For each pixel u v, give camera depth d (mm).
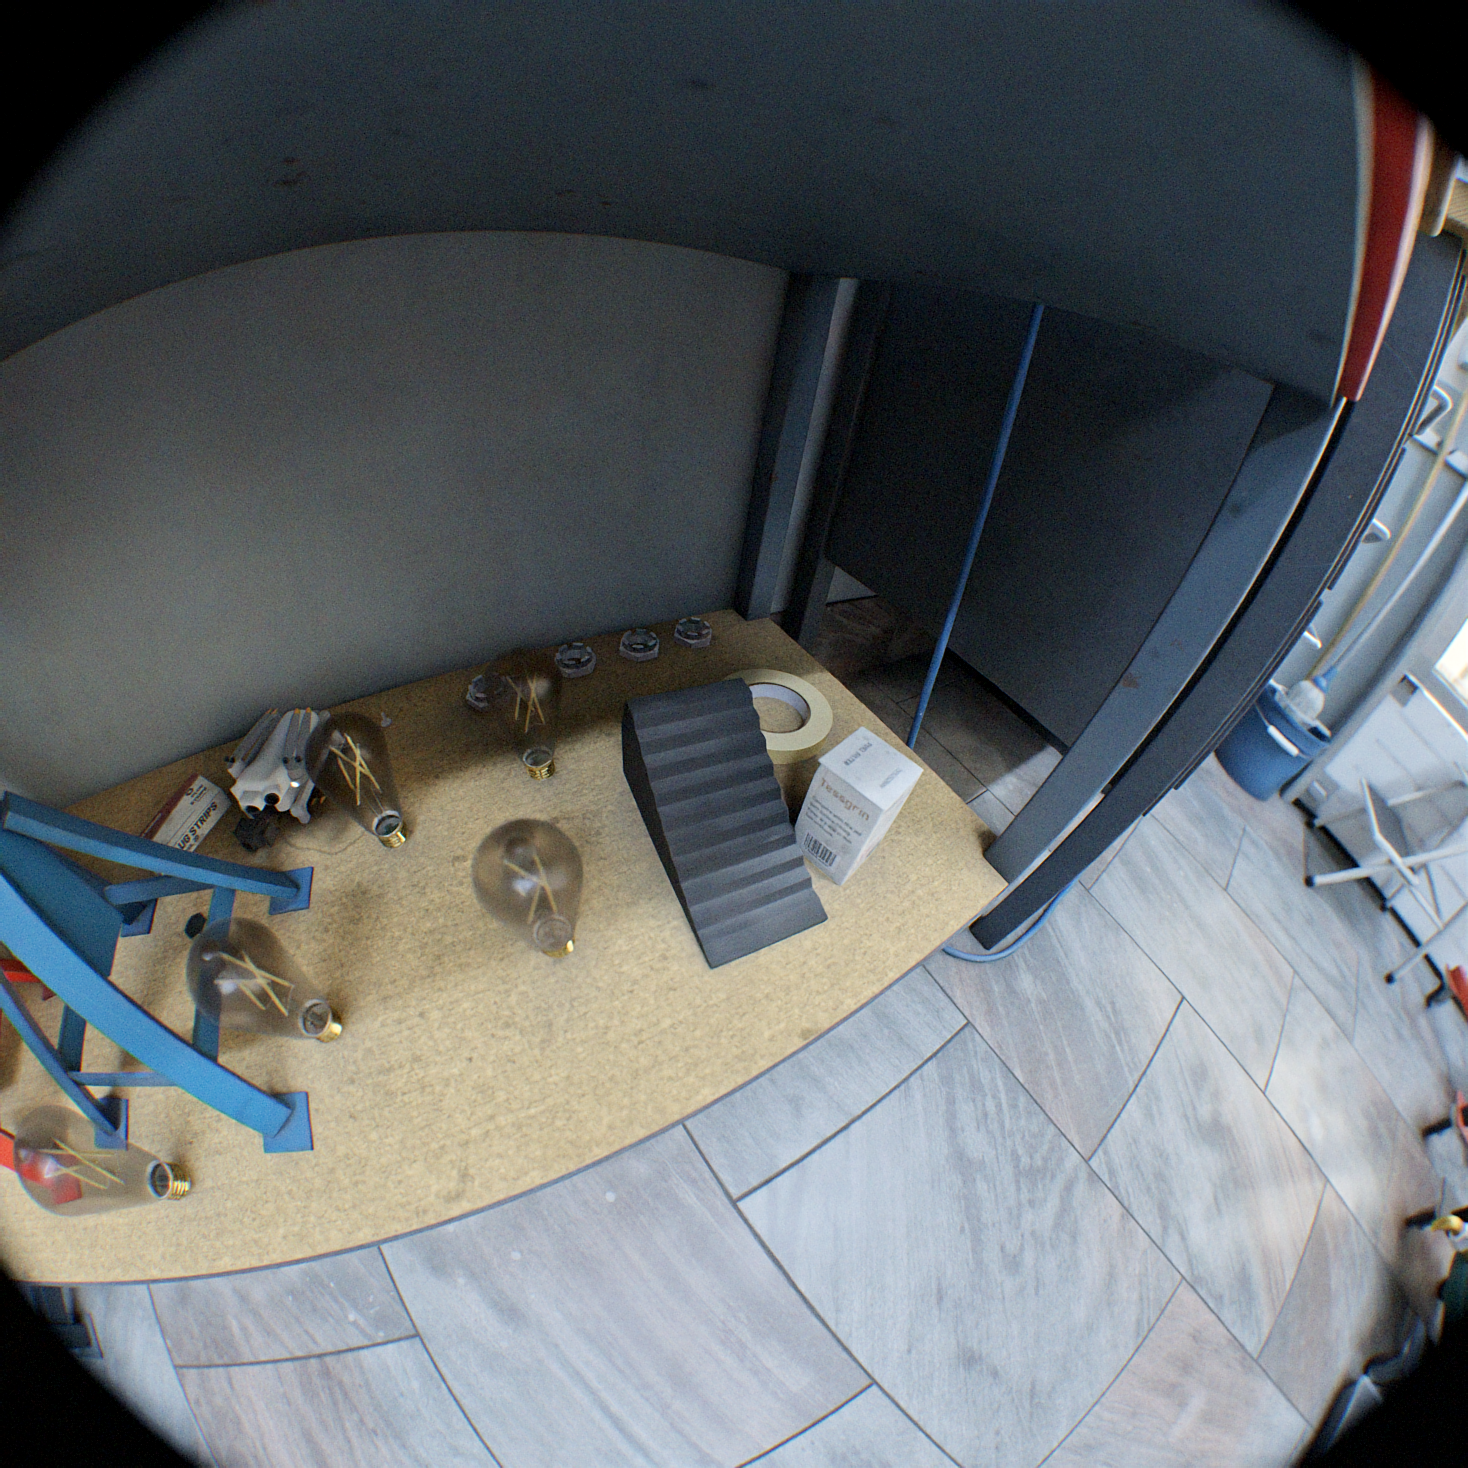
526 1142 221
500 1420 142
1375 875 748
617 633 605
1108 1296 252
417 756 414
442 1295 223
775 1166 382
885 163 109
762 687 547
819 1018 312
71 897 107
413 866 337
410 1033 249
